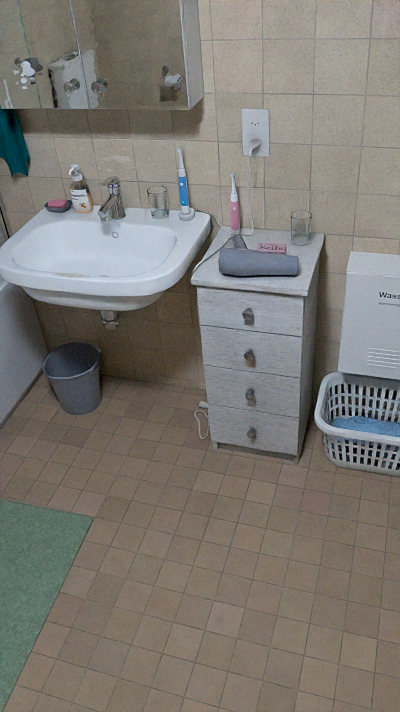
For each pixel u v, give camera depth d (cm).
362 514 205.6
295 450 218.0
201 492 218.3
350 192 188.2
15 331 248.0
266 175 192.8
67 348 256.6
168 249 202.3
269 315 183.8
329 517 205.7
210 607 183.1
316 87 171.6
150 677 167.7
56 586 191.7
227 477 222.9
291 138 183.0
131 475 227.0
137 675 168.4
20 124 207.1
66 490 223.5
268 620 178.5
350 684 162.2
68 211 215.9
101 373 275.5
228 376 204.8
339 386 229.6
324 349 229.6
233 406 213.1
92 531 208.3
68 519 212.3
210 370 205.5
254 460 228.4
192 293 231.4
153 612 183.2
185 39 161.3
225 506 212.6
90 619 182.7
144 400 259.5
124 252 210.8
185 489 219.9
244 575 190.9
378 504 208.3
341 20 158.8
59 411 257.9
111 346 262.5
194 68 170.5
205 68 177.3
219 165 195.5
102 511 214.8
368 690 160.5
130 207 214.5
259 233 202.3
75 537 206.1
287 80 172.6
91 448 239.5
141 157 201.7
